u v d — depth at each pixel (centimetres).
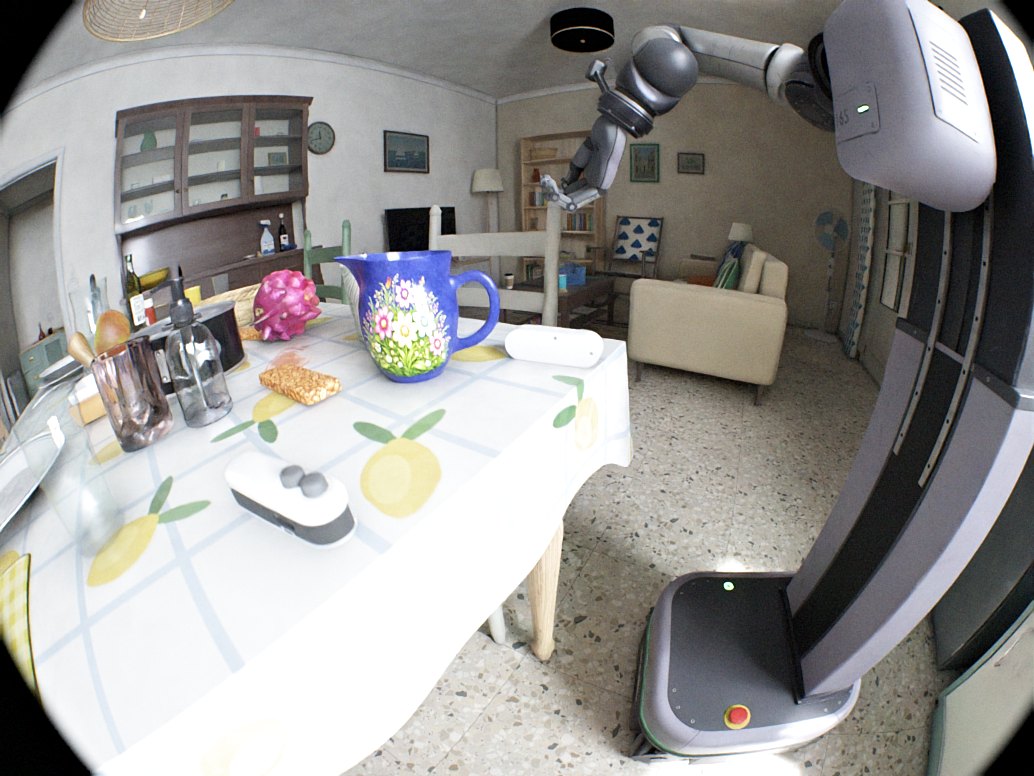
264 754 7.8
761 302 163.1
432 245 90.2
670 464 143.1
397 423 28.2
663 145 346.7
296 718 10.2
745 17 154.5
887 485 34.2
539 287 261.7
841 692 32.5
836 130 23.5
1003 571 24.5
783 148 282.3
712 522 111.3
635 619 81.2
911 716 26.3
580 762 46.8
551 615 63.1
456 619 22.0
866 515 37.7
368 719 14.0
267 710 9.0
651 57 26.1
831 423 162.0
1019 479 29.2
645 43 26.3
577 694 62.8
